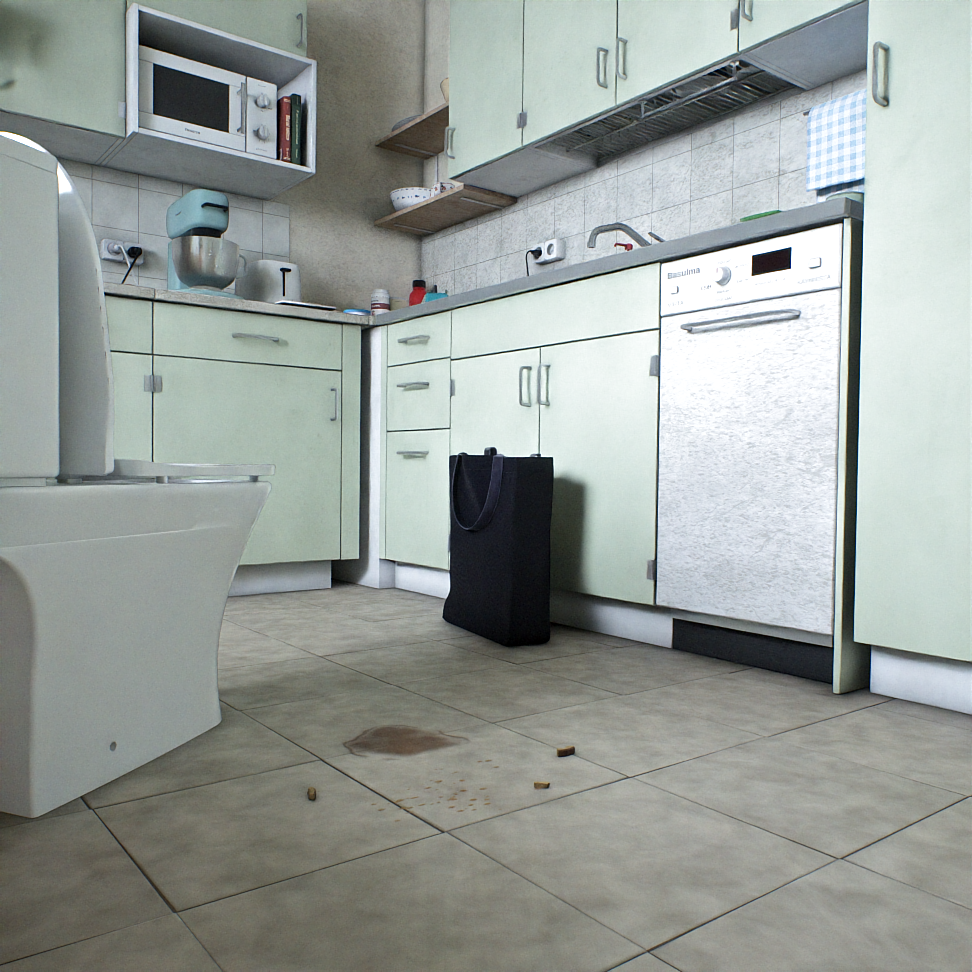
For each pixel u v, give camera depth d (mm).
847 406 1600
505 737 1334
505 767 1202
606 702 1540
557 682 1682
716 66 2163
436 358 2642
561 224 3045
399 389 2807
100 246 2954
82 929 775
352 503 2895
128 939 757
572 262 3002
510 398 2363
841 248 1605
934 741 1345
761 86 2402
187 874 880
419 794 1100
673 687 1655
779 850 953
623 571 2039
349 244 3531
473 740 1317
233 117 2853
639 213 2759
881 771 1207
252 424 2677
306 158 3017
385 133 3617
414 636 2115
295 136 2966
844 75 2204
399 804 1069
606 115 2472
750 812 1056
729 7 2108
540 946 754
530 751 1270
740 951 751
